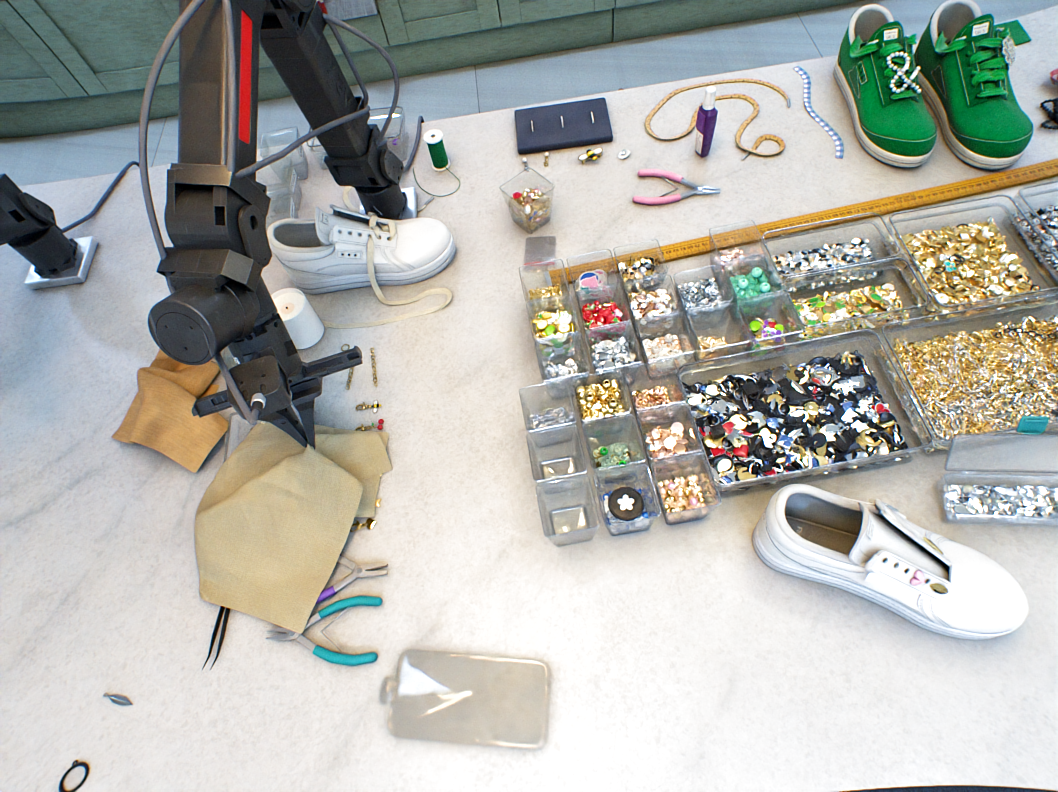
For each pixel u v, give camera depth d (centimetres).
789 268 84.5
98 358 91.0
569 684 63.1
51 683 68.7
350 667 66.2
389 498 75.2
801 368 75.9
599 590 67.3
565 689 62.9
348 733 63.0
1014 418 70.6
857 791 80.5
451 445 77.9
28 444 84.8
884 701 59.5
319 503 71.4
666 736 60.0
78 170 238.8
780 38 233.1
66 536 77.3
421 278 91.1
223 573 71.2
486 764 60.4
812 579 64.8
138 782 63.0
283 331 64.5
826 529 66.1
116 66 227.8
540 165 101.3
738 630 63.9
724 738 59.4
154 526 76.7
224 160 56.2
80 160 241.7
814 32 232.8
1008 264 80.8
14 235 90.3
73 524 78.0
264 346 62.9
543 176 100.0
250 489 70.0
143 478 80.2
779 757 58.1
